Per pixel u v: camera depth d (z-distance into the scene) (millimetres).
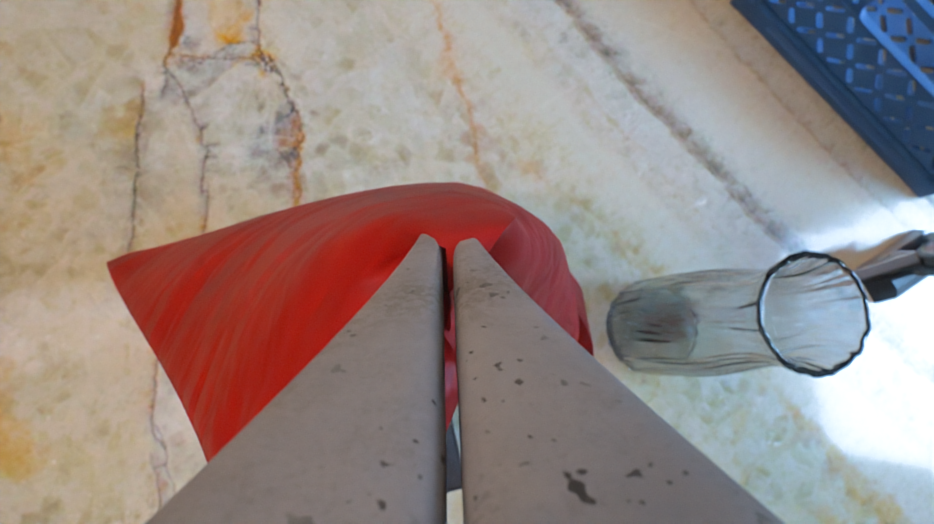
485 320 94
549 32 551
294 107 511
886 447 558
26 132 478
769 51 582
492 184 529
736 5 577
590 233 537
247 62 509
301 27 518
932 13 460
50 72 485
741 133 569
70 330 468
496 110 536
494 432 71
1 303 463
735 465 535
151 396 471
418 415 75
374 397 77
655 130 557
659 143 556
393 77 526
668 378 534
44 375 462
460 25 540
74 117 484
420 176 520
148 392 471
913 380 569
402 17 533
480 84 537
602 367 84
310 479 65
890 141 567
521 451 68
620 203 544
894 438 560
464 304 99
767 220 564
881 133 566
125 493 462
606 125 550
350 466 66
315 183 507
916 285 579
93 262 475
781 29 562
